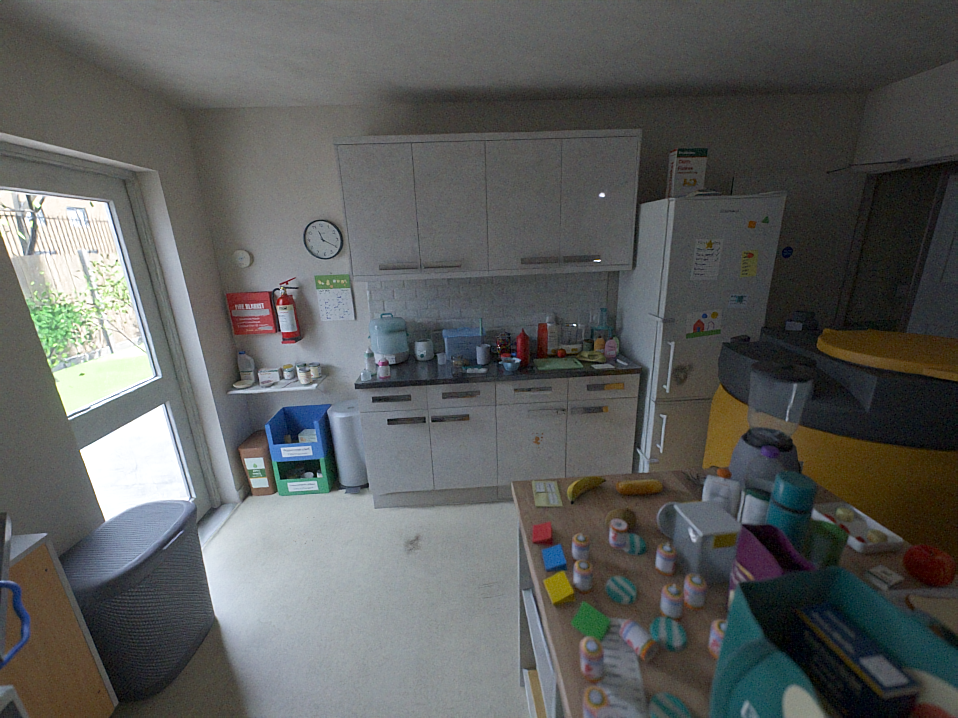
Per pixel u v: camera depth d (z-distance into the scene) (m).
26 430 1.410
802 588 0.615
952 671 0.497
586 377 2.349
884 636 0.556
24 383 1.411
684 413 2.341
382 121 2.420
